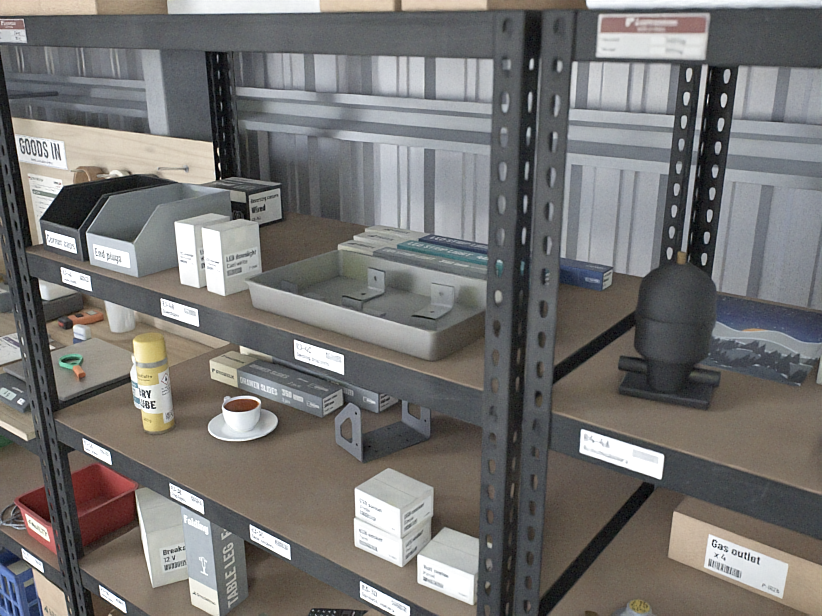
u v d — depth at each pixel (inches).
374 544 52.60
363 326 46.57
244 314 51.57
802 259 63.25
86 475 90.42
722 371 43.00
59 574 79.69
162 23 48.02
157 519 73.63
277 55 91.17
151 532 71.82
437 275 53.67
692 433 36.55
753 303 53.17
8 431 77.76
